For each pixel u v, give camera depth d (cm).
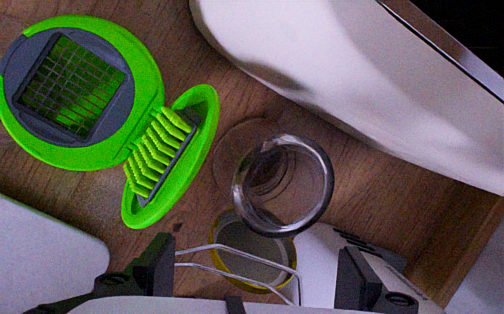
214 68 33.1
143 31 30.8
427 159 25.7
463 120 18.1
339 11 15.0
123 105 25.2
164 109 23.3
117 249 34.0
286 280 31.5
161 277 15.3
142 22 30.6
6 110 23.2
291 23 16.6
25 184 30.6
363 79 16.9
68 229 30.6
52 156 24.5
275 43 19.0
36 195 31.0
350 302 15.3
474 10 20.7
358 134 32.1
